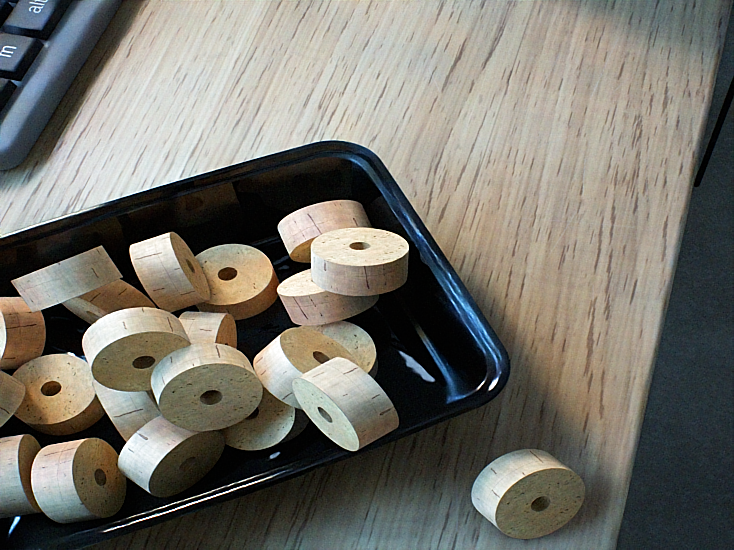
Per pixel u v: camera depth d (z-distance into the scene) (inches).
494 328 14.92
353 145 14.73
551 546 13.41
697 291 46.16
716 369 44.37
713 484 42.06
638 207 15.69
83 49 17.56
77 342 15.11
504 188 16.02
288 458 14.16
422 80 17.12
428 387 14.50
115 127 17.10
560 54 17.17
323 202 14.68
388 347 14.76
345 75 17.28
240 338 14.90
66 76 17.30
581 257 15.36
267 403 13.58
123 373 13.05
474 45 17.39
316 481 14.03
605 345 14.67
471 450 14.08
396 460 14.09
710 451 42.71
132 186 16.52
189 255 14.60
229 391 12.97
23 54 16.98
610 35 17.29
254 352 14.77
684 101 16.55
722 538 41.03
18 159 16.69
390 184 14.39
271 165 14.84
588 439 14.04
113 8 18.10
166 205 14.78
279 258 15.60
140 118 17.15
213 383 12.84
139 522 12.40
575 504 13.16
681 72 16.83
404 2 17.94
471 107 16.79
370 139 16.63
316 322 14.21
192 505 12.46
